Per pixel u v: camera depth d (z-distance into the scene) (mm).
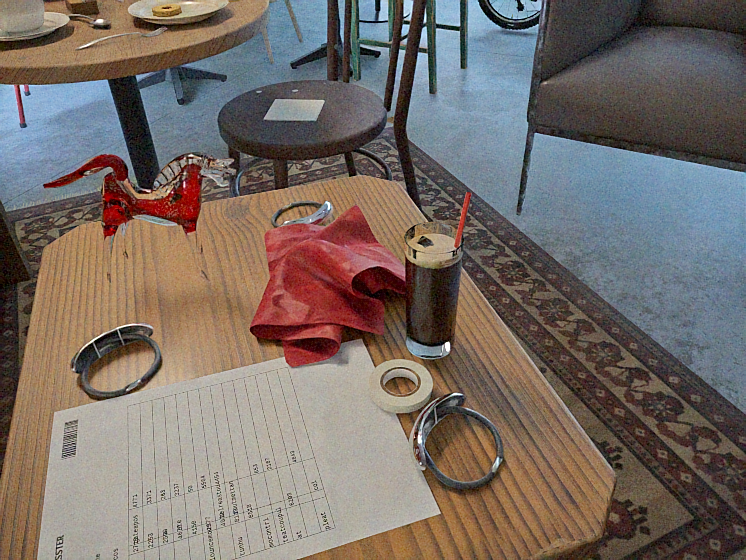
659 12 1886
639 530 1087
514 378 472
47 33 994
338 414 448
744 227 1847
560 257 1749
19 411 458
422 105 2658
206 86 2907
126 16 1094
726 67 1552
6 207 2049
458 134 2416
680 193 2015
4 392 1385
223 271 591
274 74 3015
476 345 502
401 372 472
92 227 660
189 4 1124
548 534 371
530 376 473
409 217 660
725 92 1504
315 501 392
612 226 1869
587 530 372
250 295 561
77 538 376
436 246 445
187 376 482
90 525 383
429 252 437
